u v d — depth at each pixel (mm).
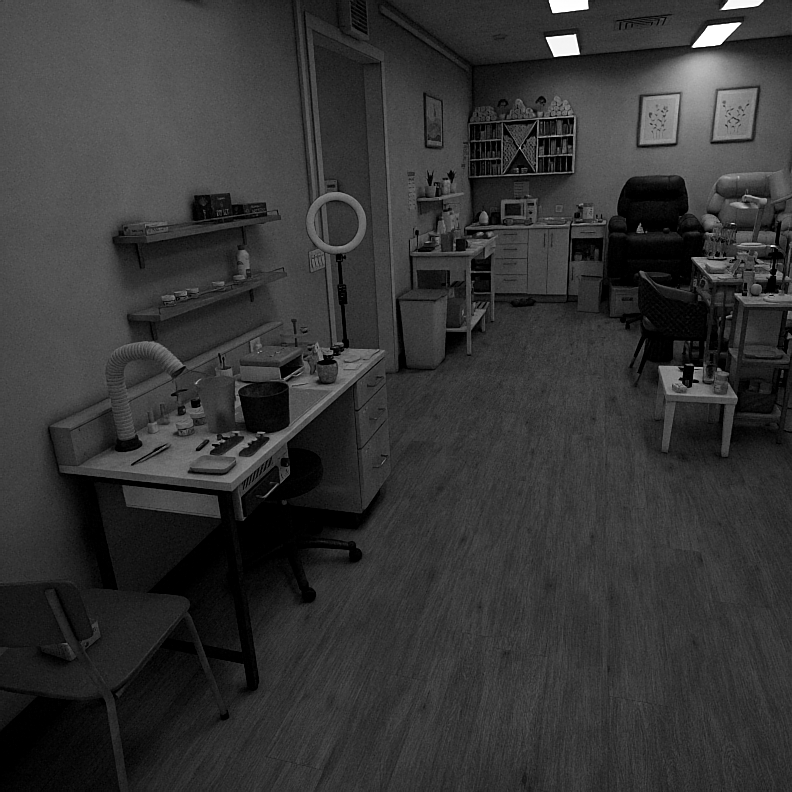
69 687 1475
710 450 3566
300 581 2433
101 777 1767
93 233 2019
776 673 2010
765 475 3257
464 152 7362
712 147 7087
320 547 2652
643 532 2809
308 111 3385
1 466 1747
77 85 1925
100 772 1782
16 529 1805
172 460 1916
